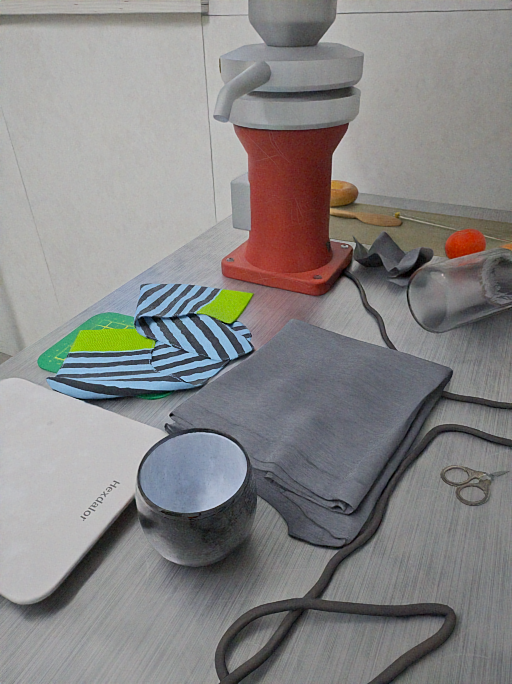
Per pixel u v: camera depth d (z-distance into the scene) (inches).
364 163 41.38
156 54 44.72
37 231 64.72
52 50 49.44
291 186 25.25
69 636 12.64
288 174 24.94
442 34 34.55
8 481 15.92
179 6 40.47
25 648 12.43
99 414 18.46
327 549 14.48
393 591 13.43
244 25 40.08
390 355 20.89
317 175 25.38
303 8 21.31
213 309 25.51
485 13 32.95
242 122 23.43
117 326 24.74
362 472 15.73
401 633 12.54
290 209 25.91
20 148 58.32
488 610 12.98
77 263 64.33
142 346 22.98
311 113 22.34
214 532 12.49
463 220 35.98
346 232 34.55
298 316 25.38
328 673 11.83
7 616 13.09
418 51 35.68
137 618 12.96
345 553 14.12
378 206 38.85
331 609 12.62
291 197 25.56
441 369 20.03
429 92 36.66
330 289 27.73
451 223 35.54
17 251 68.70
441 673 11.79
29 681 11.83
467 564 14.03
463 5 33.25
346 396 19.31
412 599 13.24
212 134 46.26
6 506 15.12
